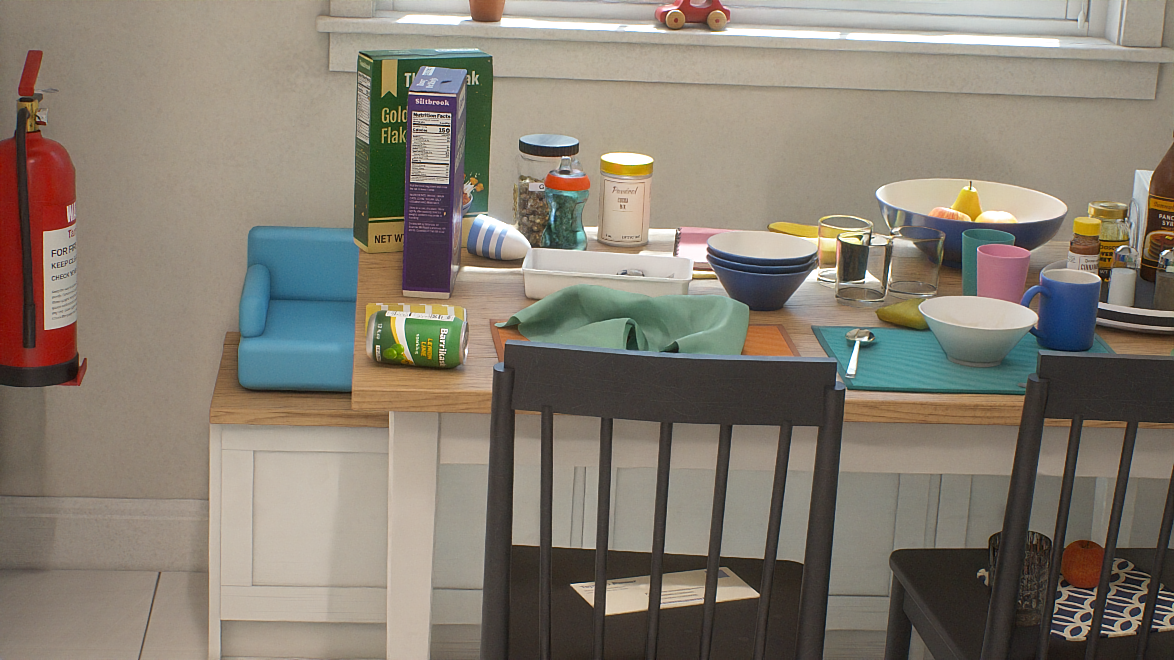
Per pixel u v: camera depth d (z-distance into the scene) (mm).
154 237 4155
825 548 2787
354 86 4107
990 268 3355
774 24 4206
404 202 3566
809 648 2838
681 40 4085
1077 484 3972
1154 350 3278
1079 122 4218
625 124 4160
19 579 4248
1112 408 2796
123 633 4049
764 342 3213
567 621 3040
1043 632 2927
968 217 3645
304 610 3928
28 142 3765
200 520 4292
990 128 4210
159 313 4194
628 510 3927
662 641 2994
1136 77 4190
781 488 2759
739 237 3444
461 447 3041
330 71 4097
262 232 4044
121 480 4275
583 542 3930
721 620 3067
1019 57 4165
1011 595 2885
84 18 4041
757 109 4170
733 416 2717
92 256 4157
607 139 4165
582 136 4161
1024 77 4176
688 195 4204
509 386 2722
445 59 3530
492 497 2778
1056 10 4244
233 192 4143
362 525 3901
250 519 3877
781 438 2732
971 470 3100
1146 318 3321
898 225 3613
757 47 4127
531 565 3214
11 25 4035
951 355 3159
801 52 4135
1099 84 4189
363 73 3524
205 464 4278
